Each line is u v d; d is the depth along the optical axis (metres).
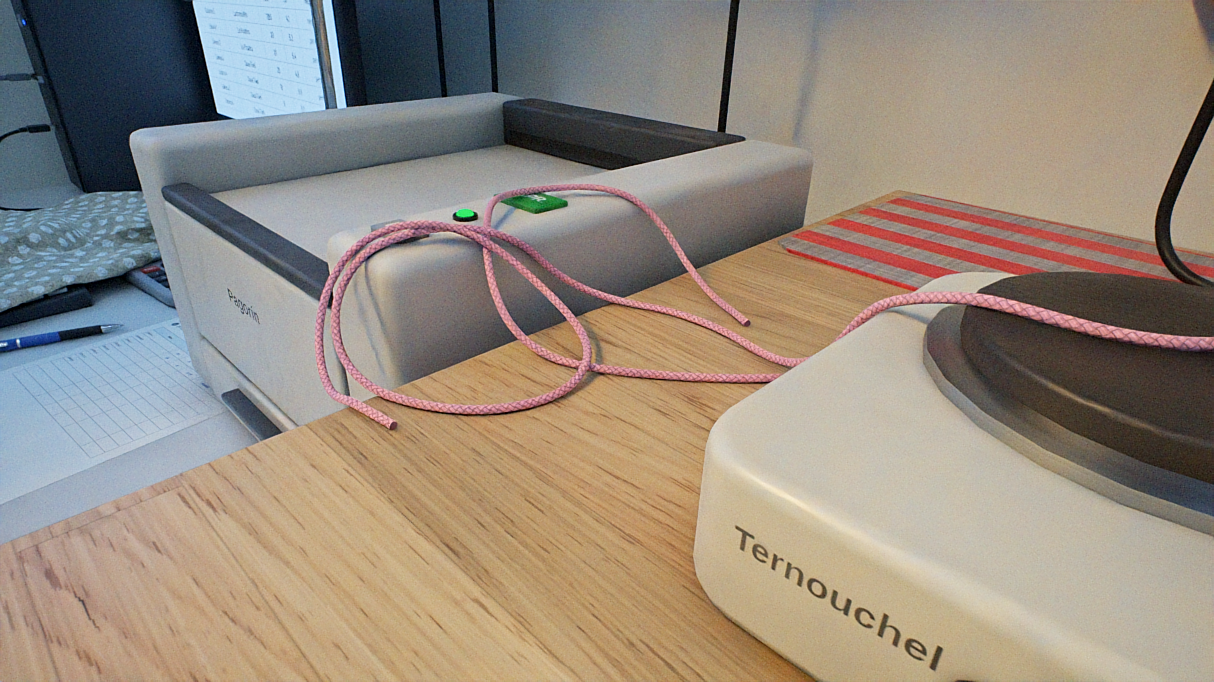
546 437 0.240
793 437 0.152
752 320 0.327
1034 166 0.482
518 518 0.203
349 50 0.770
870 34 0.532
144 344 0.656
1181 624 0.108
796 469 0.142
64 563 0.185
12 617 0.169
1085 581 0.116
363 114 0.574
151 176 0.485
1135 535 0.126
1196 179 0.424
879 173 0.560
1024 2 0.457
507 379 0.274
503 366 0.284
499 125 0.661
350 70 0.779
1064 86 0.456
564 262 0.342
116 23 1.020
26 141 1.108
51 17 0.967
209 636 0.165
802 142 0.599
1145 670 0.101
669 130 0.535
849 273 0.383
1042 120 0.470
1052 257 0.405
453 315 0.304
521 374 0.278
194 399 0.572
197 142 0.488
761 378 0.273
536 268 0.330
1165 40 0.414
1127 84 0.433
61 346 0.650
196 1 1.025
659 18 0.664
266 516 0.202
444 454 0.230
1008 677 0.113
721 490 0.148
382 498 0.210
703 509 0.159
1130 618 0.109
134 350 0.645
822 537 0.131
